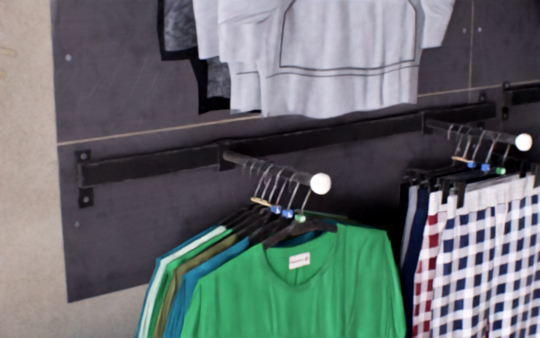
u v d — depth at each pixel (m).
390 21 1.413
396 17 1.418
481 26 2.055
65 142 1.449
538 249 1.943
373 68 1.417
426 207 1.792
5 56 1.353
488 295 1.847
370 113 1.877
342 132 1.791
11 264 1.429
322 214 1.645
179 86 1.564
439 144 2.039
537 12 2.186
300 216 1.457
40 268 1.464
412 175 1.810
